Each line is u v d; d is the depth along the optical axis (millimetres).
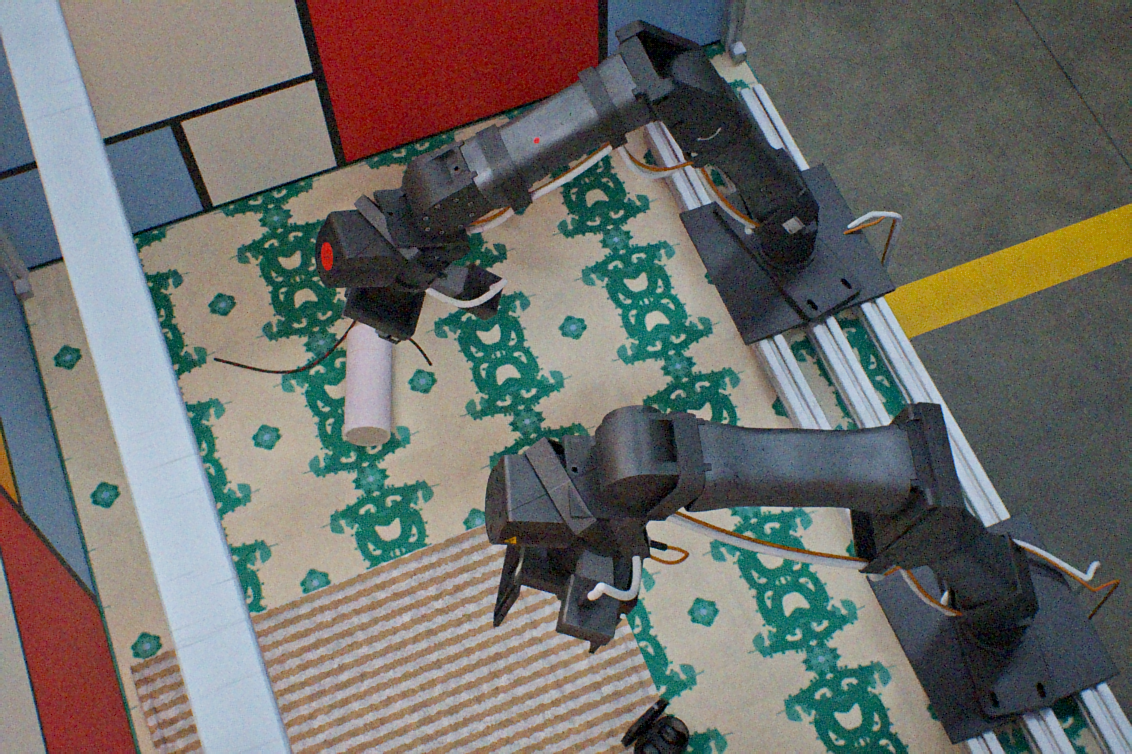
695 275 1810
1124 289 2779
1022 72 3016
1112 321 2748
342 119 1816
